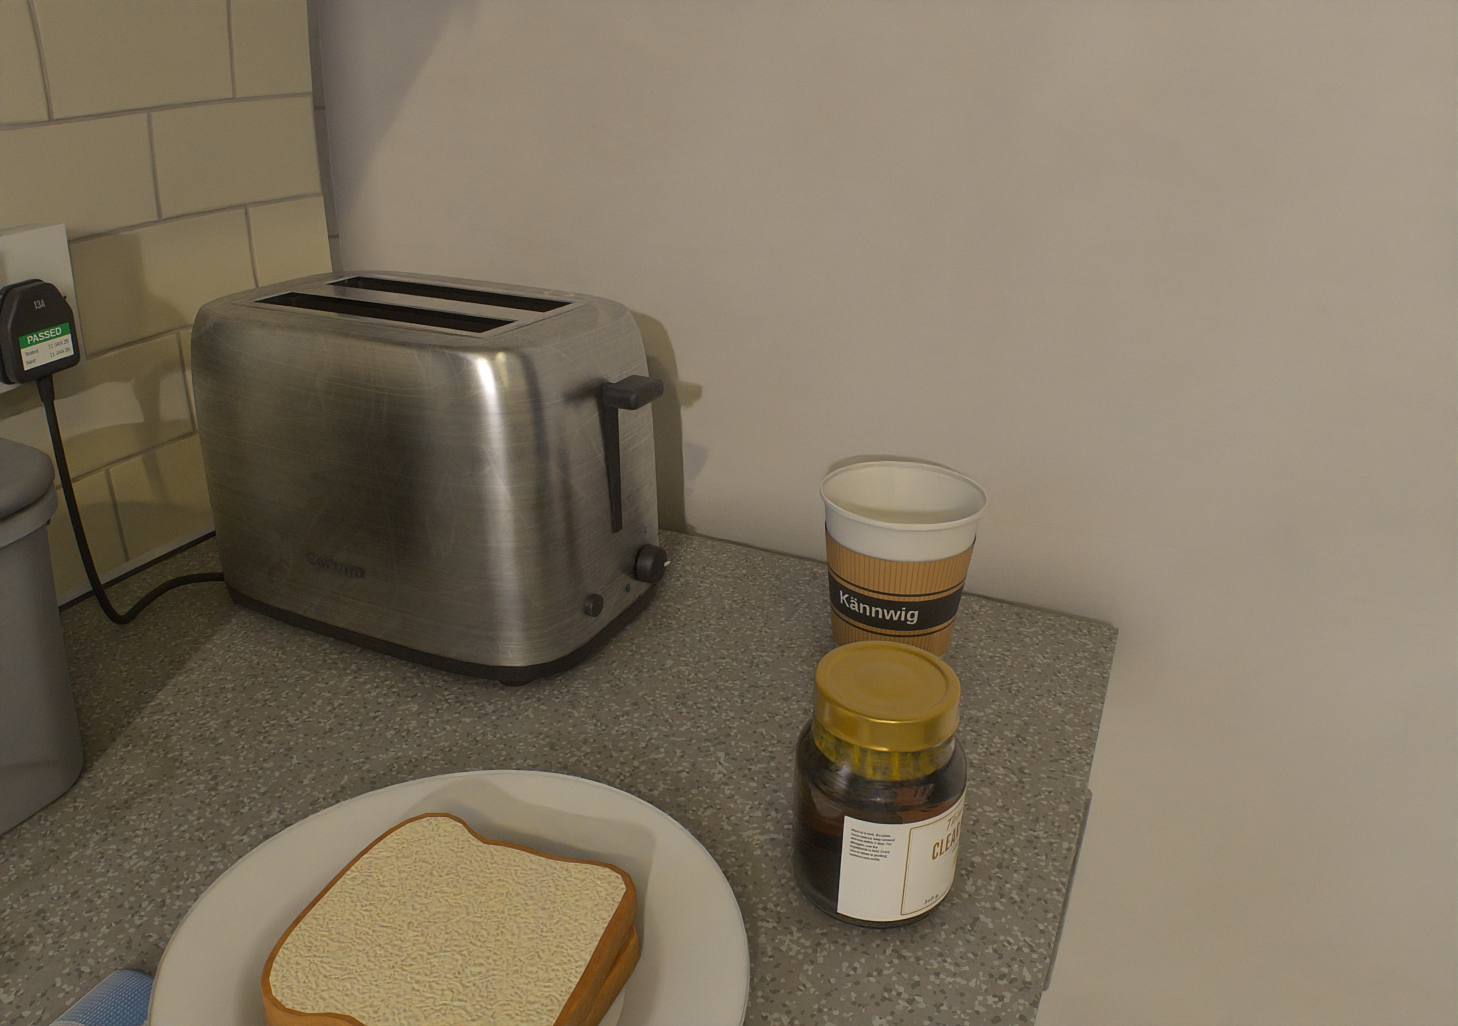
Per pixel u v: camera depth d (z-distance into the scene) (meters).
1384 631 0.573
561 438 0.508
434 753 0.495
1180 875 0.691
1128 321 0.574
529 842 0.423
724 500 0.736
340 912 0.357
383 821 0.425
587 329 0.530
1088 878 0.724
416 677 0.557
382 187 0.763
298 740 0.502
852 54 0.584
